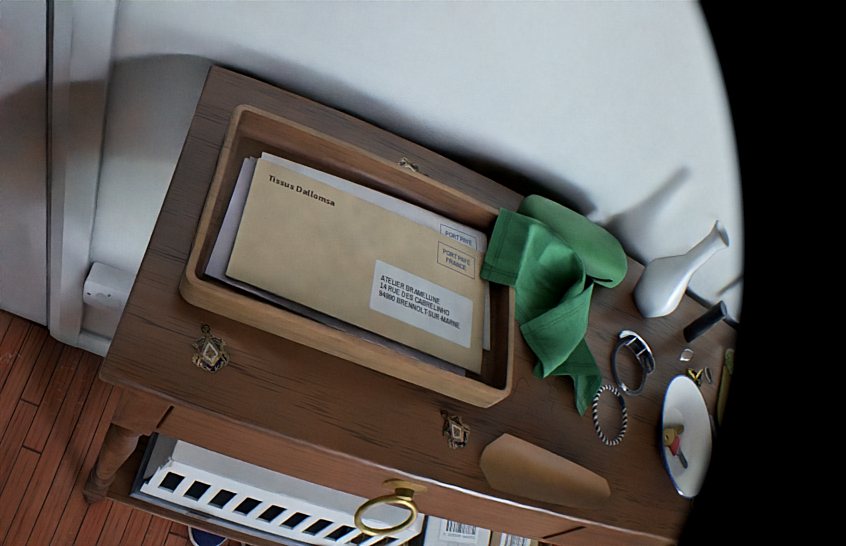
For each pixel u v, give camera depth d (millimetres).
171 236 443
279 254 423
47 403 1187
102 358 1237
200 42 540
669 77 297
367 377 390
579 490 329
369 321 397
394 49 451
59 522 1073
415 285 412
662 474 324
